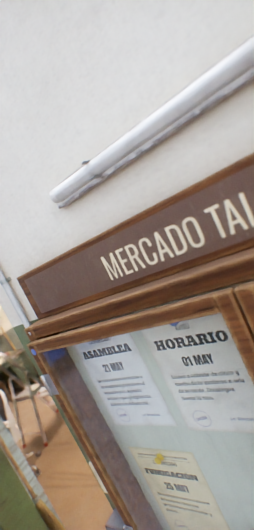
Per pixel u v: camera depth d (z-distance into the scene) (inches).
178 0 17.10
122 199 23.58
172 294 20.72
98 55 20.54
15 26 23.00
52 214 27.96
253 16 15.68
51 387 31.28
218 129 18.40
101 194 24.42
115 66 20.22
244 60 15.13
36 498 84.12
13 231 31.66
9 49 24.00
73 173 24.20
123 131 21.56
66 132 24.03
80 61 21.35
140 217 22.22
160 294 21.23
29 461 146.70
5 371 163.52
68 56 21.67
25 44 23.11
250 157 17.19
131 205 23.36
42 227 29.24
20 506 76.06
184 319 19.96
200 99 16.92
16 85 24.89
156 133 19.14
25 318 35.30
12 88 25.20
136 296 22.40
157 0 17.63
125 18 18.85
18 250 32.35
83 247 26.14
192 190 19.56
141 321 21.94
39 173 27.00
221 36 16.68
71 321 27.26
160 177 21.37
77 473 122.40
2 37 23.94
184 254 21.43
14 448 89.84
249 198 17.96
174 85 18.78
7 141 27.60
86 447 32.07
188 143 19.58
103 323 24.40
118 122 21.51
